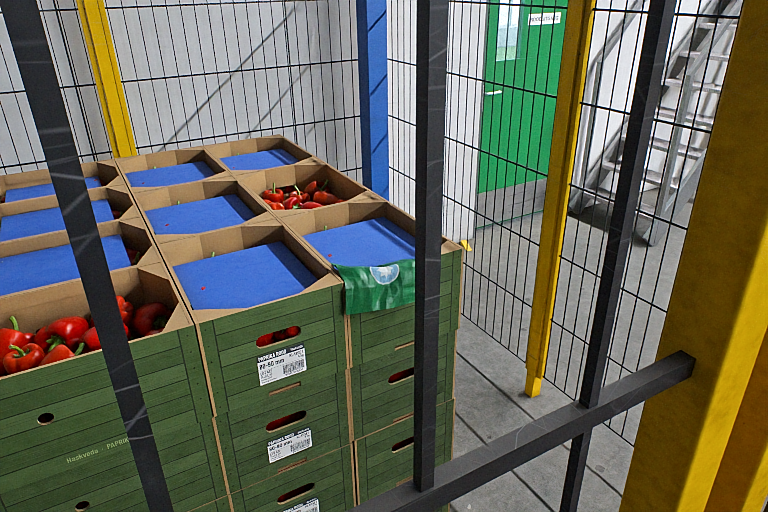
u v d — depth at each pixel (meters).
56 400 0.949
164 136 2.896
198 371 1.065
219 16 2.808
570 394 2.697
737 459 0.261
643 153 0.141
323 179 1.888
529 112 4.220
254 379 1.137
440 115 0.106
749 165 0.167
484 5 3.541
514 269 3.826
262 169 1.825
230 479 1.210
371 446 1.394
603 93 4.376
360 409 1.329
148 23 2.666
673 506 0.224
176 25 2.728
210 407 1.110
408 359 1.345
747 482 0.260
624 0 4.112
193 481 1.164
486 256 4.005
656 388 0.192
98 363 0.961
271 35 2.967
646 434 0.227
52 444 0.976
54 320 1.184
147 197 1.636
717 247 0.182
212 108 2.961
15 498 0.985
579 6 1.922
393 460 1.459
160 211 1.616
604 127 4.532
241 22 2.869
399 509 0.146
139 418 0.099
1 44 2.423
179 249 1.333
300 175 1.879
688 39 4.514
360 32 2.963
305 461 1.304
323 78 3.201
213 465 1.174
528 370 2.650
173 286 1.150
